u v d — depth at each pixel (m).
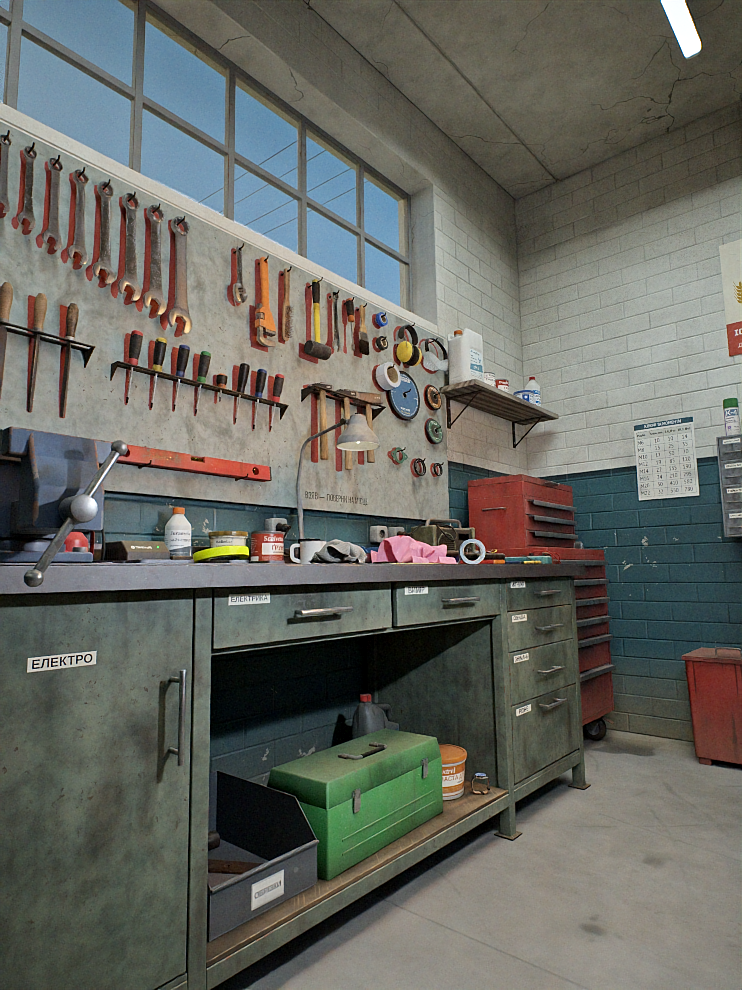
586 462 3.586
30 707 0.967
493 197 3.819
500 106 3.222
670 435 3.289
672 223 3.380
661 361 3.358
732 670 2.688
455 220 3.436
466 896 1.666
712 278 3.224
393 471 2.738
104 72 2.055
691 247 3.304
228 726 2.004
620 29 2.773
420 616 1.760
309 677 2.290
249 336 2.181
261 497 2.154
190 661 1.188
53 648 1.001
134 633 1.108
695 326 3.258
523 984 1.308
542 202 3.915
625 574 3.385
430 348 3.059
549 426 3.755
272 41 2.457
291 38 2.545
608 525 3.469
